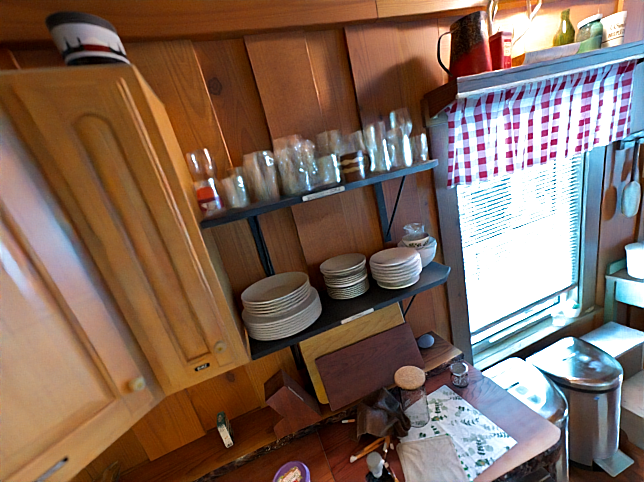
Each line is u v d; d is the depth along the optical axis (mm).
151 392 711
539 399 1299
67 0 735
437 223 1328
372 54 1044
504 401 1024
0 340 504
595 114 1373
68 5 738
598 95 1347
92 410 611
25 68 770
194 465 1025
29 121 556
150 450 1081
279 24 897
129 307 680
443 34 1037
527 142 1313
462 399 1068
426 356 1272
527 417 954
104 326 628
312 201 1087
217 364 764
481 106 1131
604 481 1529
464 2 1091
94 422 606
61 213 594
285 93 972
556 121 1332
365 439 1006
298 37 949
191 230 689
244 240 1032
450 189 1292
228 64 913
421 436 969
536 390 1344
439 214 1301
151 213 639
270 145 1008
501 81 1060
